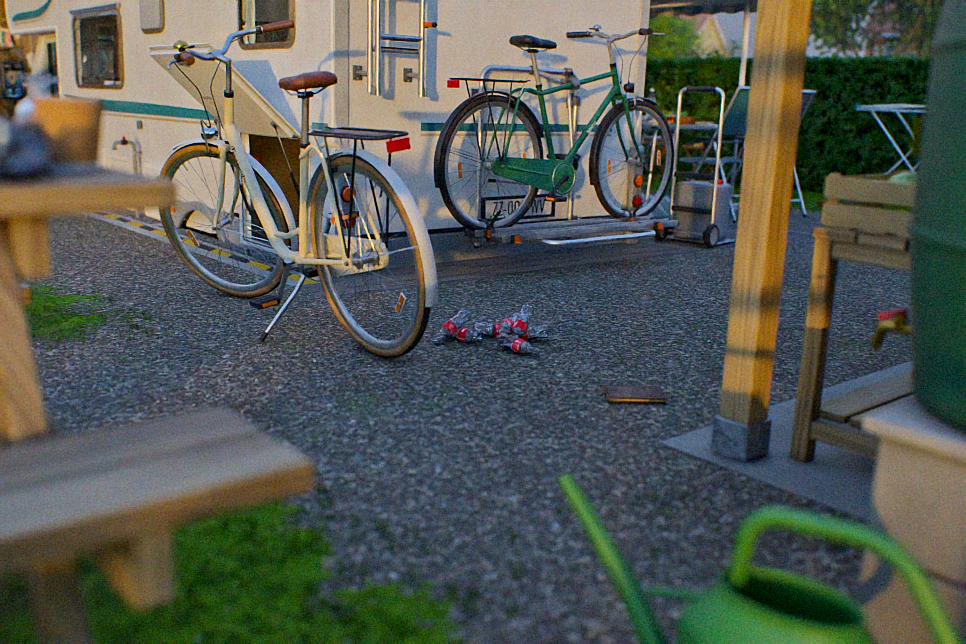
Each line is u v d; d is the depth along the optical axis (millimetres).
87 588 1669
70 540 944
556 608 1657
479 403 2759
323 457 2311
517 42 4662
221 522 1934
